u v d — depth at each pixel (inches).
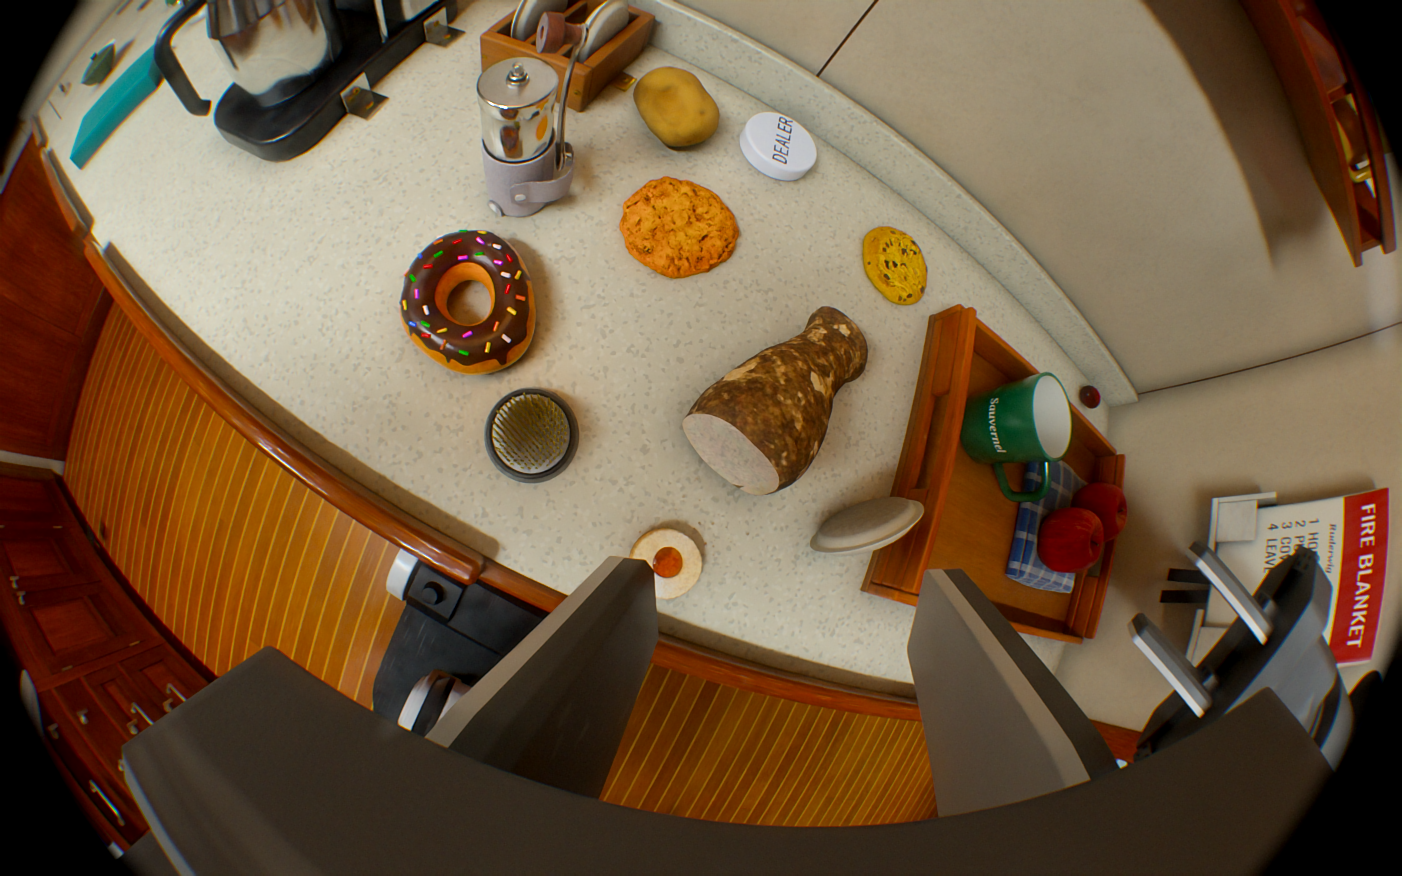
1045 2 7.30
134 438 26.75
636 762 42.04
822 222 16.04
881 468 15.09
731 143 15.44
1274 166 4.70
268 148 9.14
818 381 11.35
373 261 11.07
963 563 15.38
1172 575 12.64
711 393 11.18
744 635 12.74
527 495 11.60
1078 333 18.67
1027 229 16.06
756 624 12.91
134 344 27.71
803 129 15.68
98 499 21.69
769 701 47.90
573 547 11.75
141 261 7.47
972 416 15.39
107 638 12.42
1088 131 10.37
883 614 14.30
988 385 17.19
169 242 8.12
